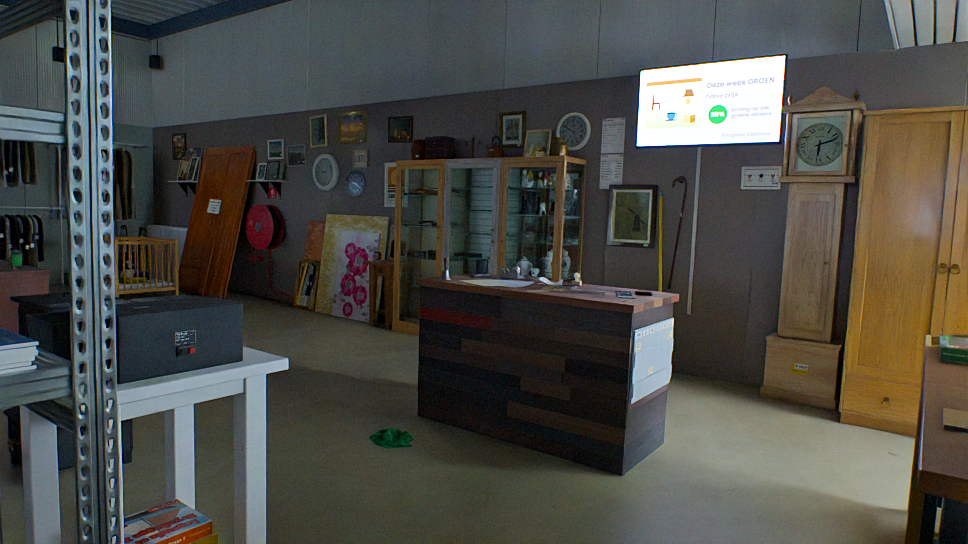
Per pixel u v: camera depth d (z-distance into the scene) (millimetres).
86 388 956
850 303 3856
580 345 3123
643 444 3229
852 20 4312
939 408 1395
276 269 8259
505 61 6032
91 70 927
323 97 7625
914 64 4060
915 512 2241
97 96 934
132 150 9793
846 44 4342
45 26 8811
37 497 1520
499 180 5578
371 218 7070
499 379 3428
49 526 1547
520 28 5911
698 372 5019
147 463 2967
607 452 3064
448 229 5958
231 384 1539
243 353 1648
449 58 6436
